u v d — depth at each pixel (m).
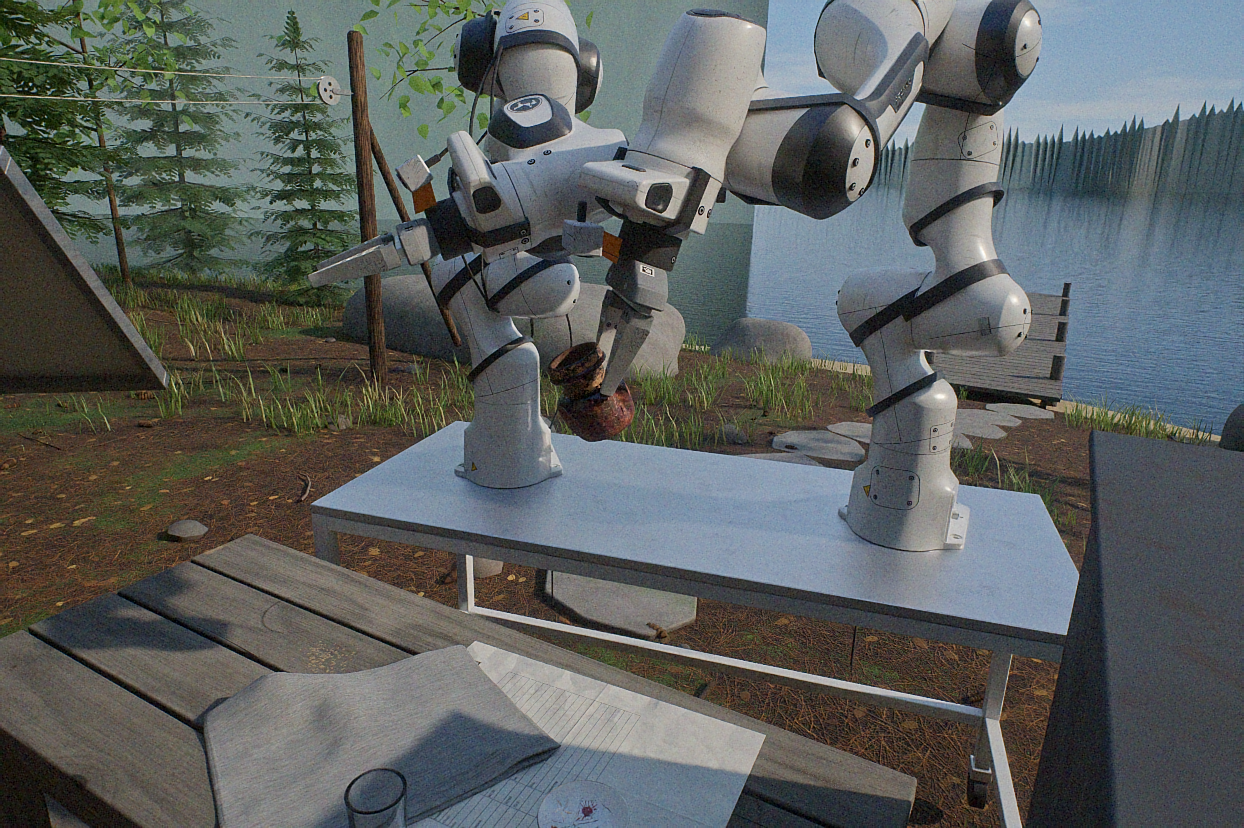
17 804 0.871
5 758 0.821
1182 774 0.243
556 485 1.304
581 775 0.708
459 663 0.851
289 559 1.086
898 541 1.104
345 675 0.807
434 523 1.155
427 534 1.159
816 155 0.642
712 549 1.094
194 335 6.397
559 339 5.671
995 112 0.941
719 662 1.566
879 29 0.755
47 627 0.915
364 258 0.680
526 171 0.742
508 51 0.948
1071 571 1.055
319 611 0.962
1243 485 0.479
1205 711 0.272
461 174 0.690
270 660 0.864
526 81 0.955
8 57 6.452
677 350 6.760
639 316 0.636
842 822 0.664
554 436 1.545
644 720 0.781
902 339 1.059
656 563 1.052
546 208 0.746
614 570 1.075
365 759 0.713
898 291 1.047
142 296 7.442
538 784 0.696
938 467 1.088
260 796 0.671
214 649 0.881
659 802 0.680
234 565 1.066
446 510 1.200
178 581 1.022
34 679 0.823
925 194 1.006
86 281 1.365
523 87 0.958
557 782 0.699
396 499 1.235
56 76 7.133
